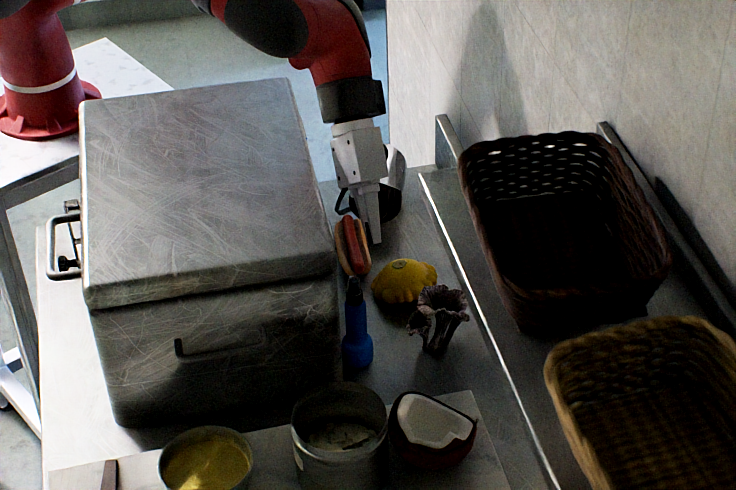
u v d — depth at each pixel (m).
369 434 1.574
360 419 1.584
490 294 1.212
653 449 1.049
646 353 1.091
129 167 1.701
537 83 1.623
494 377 1.733
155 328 1.569
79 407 1.708
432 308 1.738
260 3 1.606
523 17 1.635
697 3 1.122
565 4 1.467
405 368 1.750
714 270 1.180
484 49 1.848
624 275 1.222
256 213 1.615
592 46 1.401
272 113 1.796
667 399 1.093
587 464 0.983
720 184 1.136
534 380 1.120
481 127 1.941
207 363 1.625
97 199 1.646
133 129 1.773
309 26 1.626
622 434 1.061
